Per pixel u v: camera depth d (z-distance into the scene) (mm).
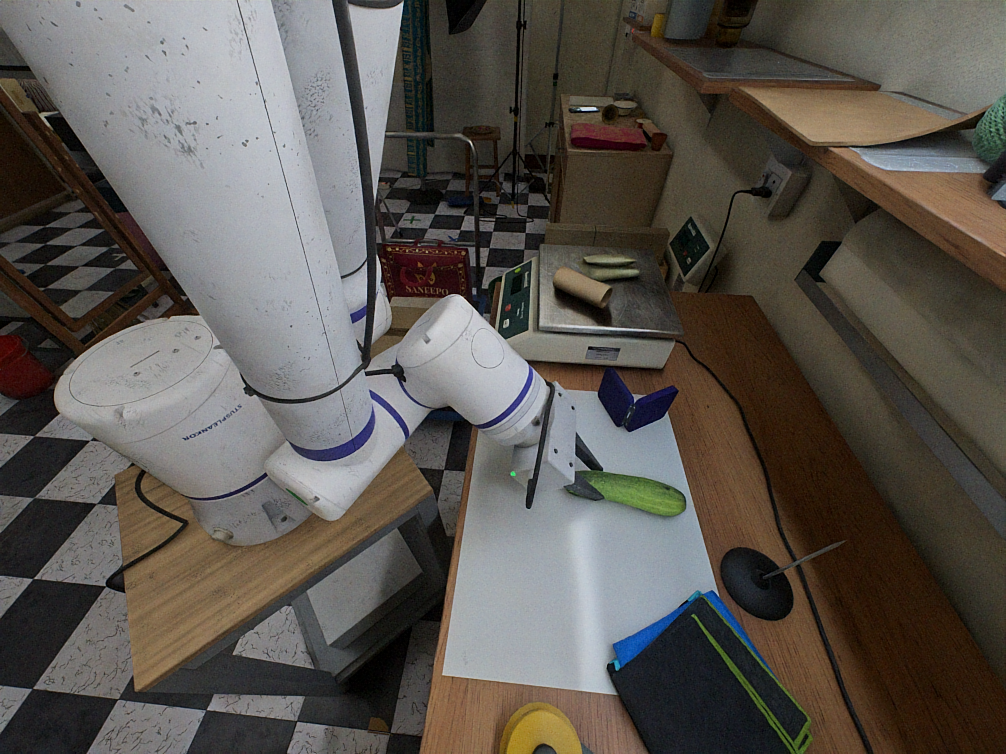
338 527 544
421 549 1090
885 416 583
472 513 528
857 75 677
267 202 168
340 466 370
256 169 157
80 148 3199
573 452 454
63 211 1446
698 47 941
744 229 998
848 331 497
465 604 452
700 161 1288
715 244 990
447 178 3460
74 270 1495
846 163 376
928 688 402
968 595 464
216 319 207
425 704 971
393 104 3103
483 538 505
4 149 1274
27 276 1355
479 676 406
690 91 1412
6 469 1423
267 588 490
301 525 545
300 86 237
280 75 152
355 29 221
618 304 677
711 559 489
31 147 1342
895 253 459
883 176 341
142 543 527
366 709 964
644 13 1669
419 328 385
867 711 389
